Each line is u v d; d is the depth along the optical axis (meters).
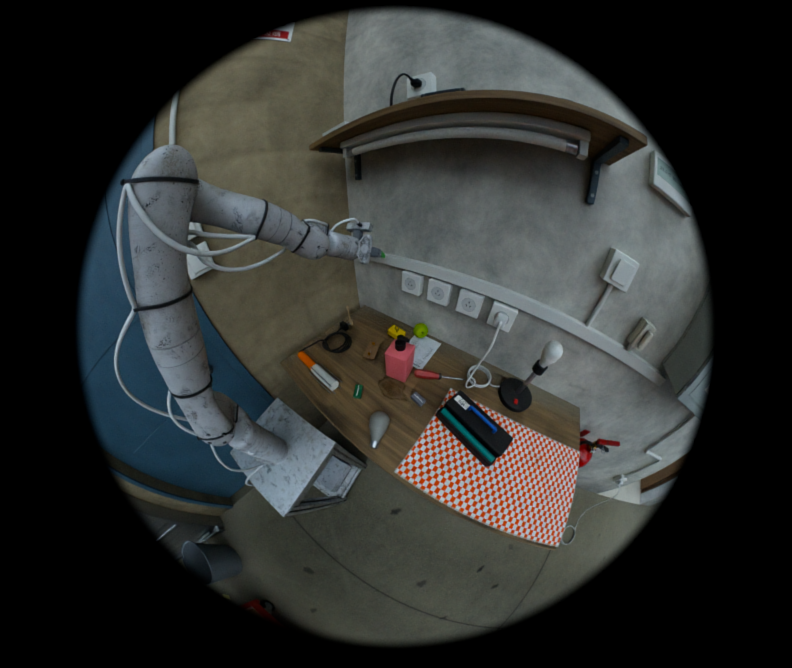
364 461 0.978
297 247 0.299
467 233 0.458
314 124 0.342
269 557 0.331
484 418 0.409
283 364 0.643
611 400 0.327
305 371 0.624
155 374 0.251
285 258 0.553
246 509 0.549
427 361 0.673
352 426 0.473
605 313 0.283
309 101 0.263
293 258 0.580
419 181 0.442
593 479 0.453
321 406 0.518
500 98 0.103
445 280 0.571
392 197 0.529
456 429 0.428
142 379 0.200
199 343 0.161
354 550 0.506
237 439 0.265
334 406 0.522
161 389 0.272
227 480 0.555
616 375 0.298
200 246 0.275
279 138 0.298
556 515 0.192
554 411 0.457
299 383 0.580
